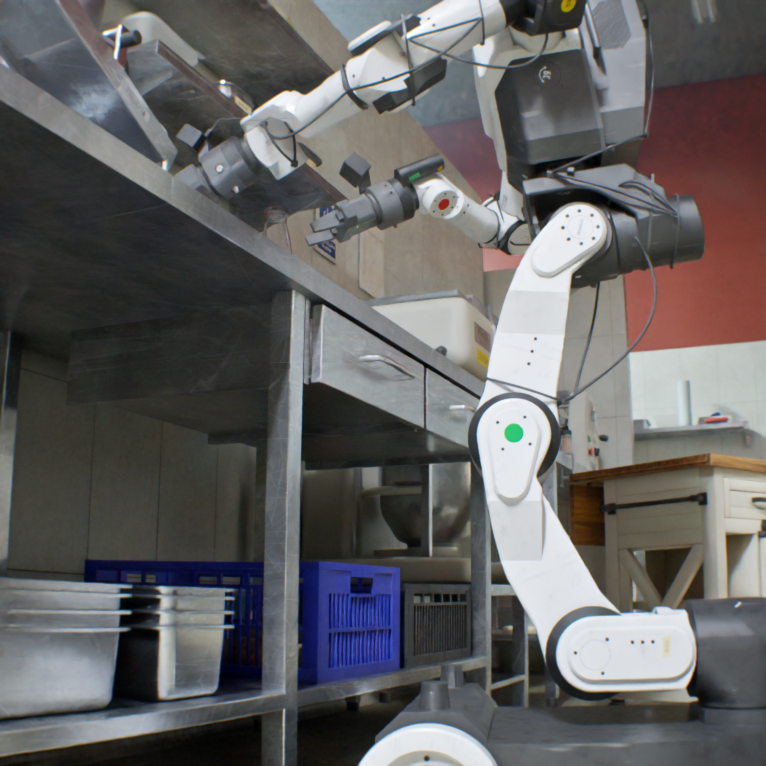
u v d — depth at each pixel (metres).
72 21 1.047
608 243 1.526
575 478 2.616
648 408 6.399
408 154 4.039
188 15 2.340
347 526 2.762
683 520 2.339
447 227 4.438
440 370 2.051
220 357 1.599
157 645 1.204
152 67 1.948
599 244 1.509
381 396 1.752
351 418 1.904
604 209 1.554
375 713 2.926
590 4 1.591
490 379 1.517
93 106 1.174
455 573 2.495
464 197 1.942
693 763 1.196
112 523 2.091
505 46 1.549
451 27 1.404
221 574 1.646
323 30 3.336
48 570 1.885
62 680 1.012
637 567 2.439
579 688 1.360
